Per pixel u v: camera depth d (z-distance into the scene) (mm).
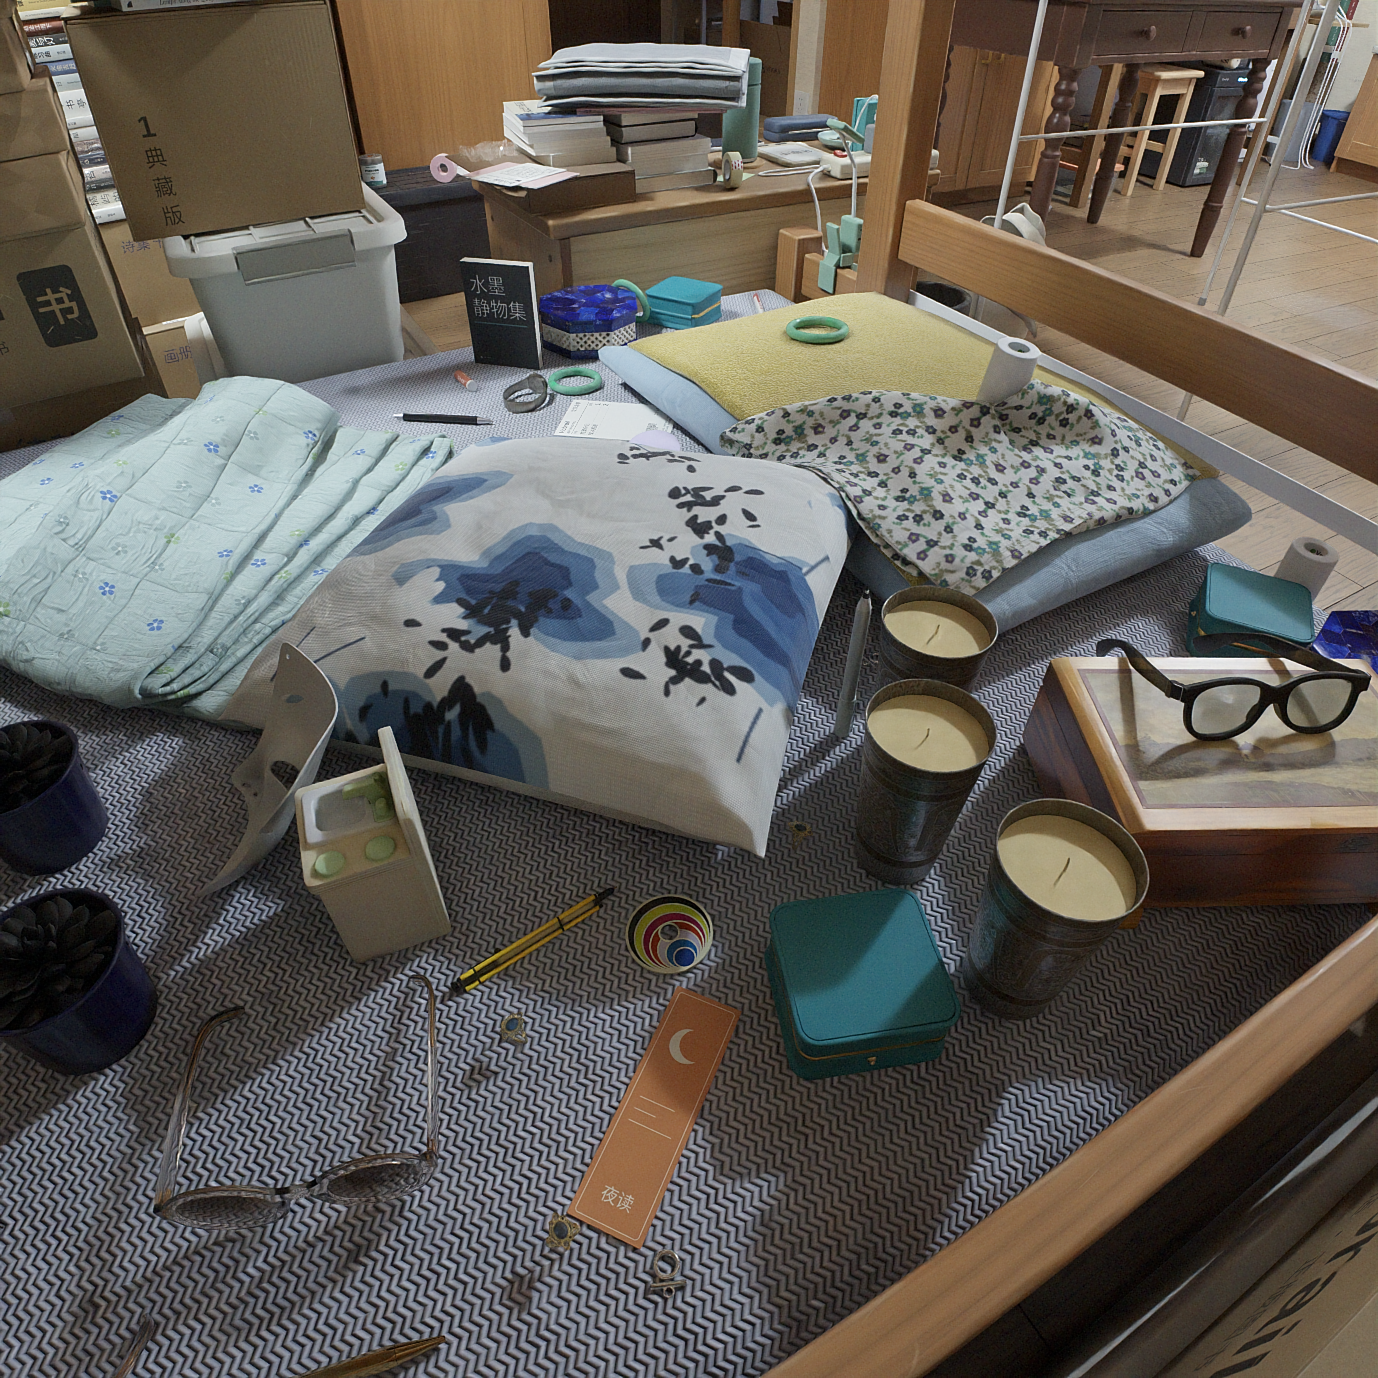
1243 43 2345
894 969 524
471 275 1200
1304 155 4283
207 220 1172
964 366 978
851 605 866
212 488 905
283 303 1192
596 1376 414
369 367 1322
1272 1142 816
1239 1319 311
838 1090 519
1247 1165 801
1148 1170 301
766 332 1069
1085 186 3234
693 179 1471
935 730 568
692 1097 515
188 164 1122
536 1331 428
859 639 661
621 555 694
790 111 3331
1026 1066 530
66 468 980
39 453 1099
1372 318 2498
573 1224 448
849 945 536
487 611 653
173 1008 553
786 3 3425
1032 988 514
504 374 1262
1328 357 2257
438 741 629
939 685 584
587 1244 457
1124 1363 337
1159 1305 500
